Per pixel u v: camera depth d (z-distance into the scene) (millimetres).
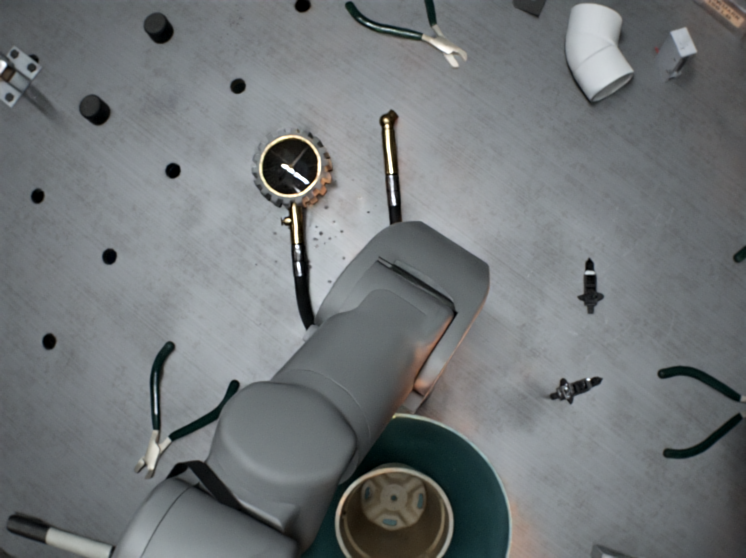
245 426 422
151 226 861
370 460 800
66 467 840
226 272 850
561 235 829
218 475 416
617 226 825
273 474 407
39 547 833
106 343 851
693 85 835
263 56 873
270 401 439
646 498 793
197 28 883
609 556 742
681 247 818
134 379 845
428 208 842
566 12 854
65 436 844
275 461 411
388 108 856
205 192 861
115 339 851
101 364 849
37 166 879
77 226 868
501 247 832
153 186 866
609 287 819
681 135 830
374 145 853
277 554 375
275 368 835
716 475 790
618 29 810
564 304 821
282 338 838
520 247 830
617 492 796
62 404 848
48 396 850
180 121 872
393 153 837
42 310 861
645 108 836
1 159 884
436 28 855
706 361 803
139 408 841
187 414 837
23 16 903
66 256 865
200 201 860
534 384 814
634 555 781
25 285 865
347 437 440
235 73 873
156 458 825
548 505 800
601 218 827
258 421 426
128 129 876
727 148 825
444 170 845
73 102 885
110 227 865
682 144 829
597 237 826
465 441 709
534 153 840
